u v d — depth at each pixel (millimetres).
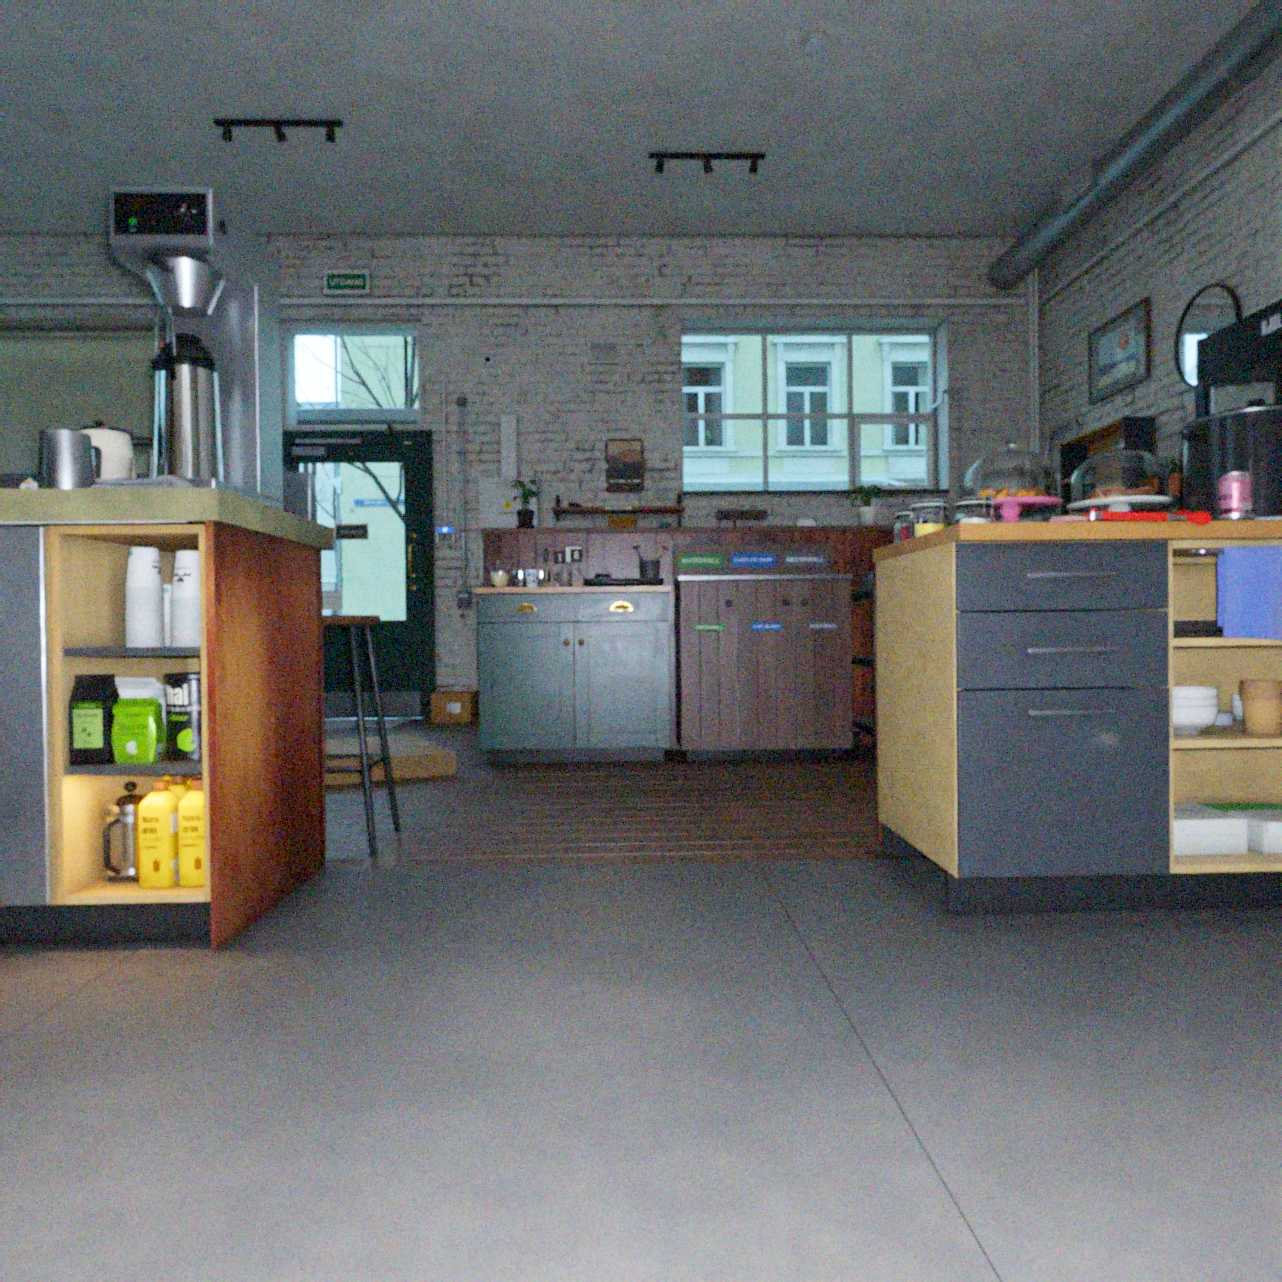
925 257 7098
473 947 1960
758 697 4608
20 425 7119
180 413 2093
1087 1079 1364
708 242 7040
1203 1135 1212
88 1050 1496
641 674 4596
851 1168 1147
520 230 6913
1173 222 5350
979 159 5933
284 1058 1460
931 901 2248
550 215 6668
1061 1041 1488
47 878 1950
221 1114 1292
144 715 2006
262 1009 1650
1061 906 2160
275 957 1913
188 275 2094
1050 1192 1094
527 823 3205
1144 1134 1216
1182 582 2736
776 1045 1486
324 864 2674
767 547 5041
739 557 5036
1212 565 2739
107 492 1926
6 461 7116
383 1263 984
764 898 2289
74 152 5721
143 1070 1425
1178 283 5304
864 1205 1074
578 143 5682
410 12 4459
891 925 2072
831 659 4619
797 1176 1132
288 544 2397
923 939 1978
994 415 7126
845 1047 1476
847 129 5556
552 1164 1163
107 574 2150
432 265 6975
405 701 6997
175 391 2093
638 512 6933
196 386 2111
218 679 1972
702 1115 1275
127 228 2038
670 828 3099
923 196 6437
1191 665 2740
